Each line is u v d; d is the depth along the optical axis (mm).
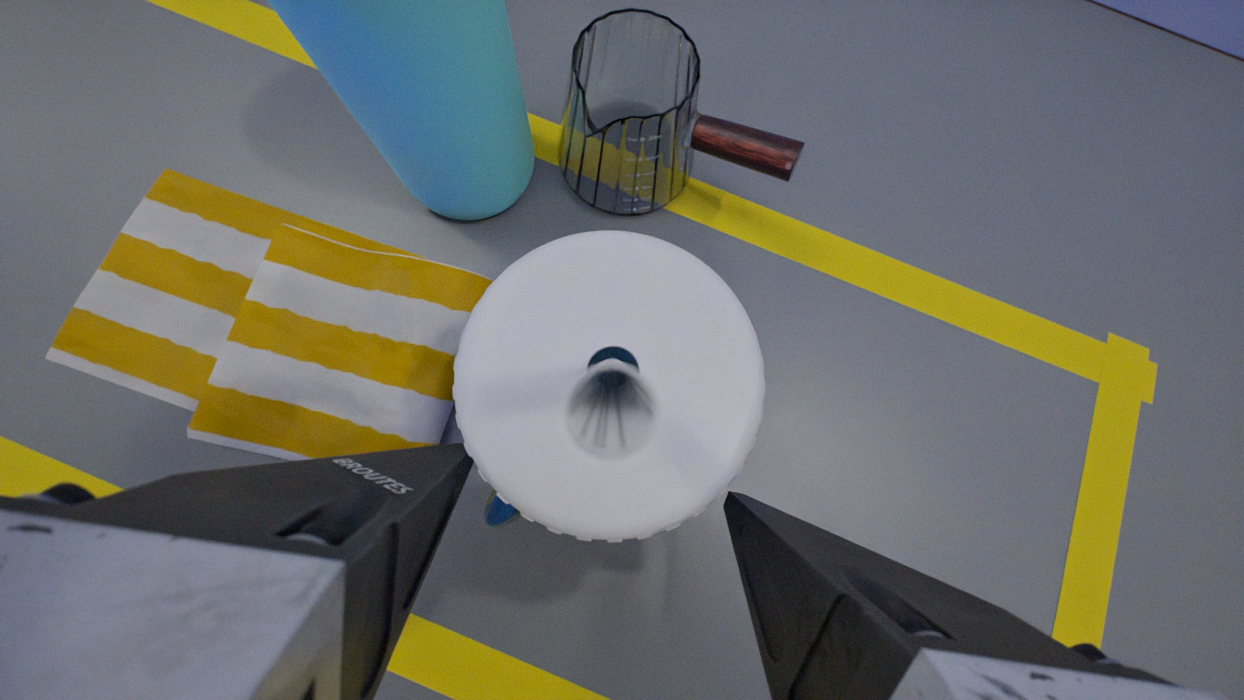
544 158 261
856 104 282
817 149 274
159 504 53
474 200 225
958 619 67
